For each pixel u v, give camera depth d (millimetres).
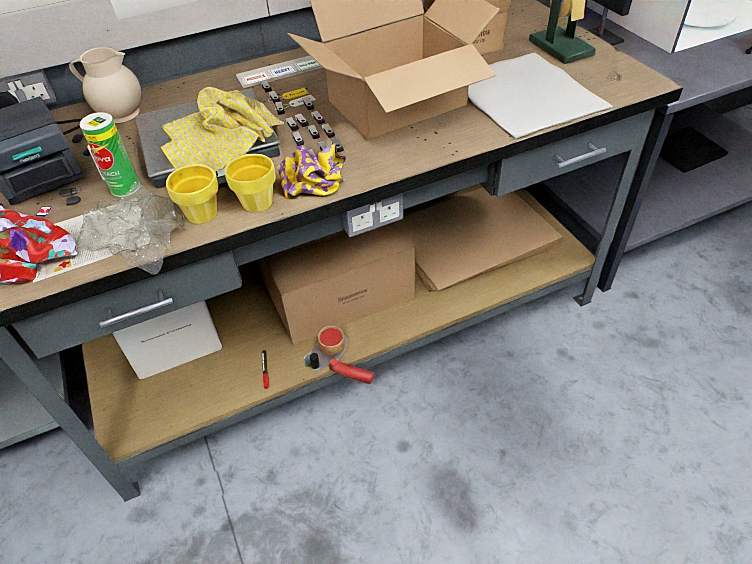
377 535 1696
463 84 1382
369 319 1957
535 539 1669
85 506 1791
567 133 1500
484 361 2088
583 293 2267
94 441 1556
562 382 2015
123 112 1545
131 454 1673
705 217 2249
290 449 1890
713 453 1820
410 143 1455
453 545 1668
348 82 1440
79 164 1455
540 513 1718
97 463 1621
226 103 1418
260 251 1403
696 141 2486
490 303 1981
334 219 1437
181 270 1281
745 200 2298
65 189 1369
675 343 2105
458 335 2171
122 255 1226
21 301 1149
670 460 1810
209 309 2017
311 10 1790
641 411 1928
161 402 1773
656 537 1659
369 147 1451
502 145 1434
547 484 1776
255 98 1552
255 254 1402
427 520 1719
